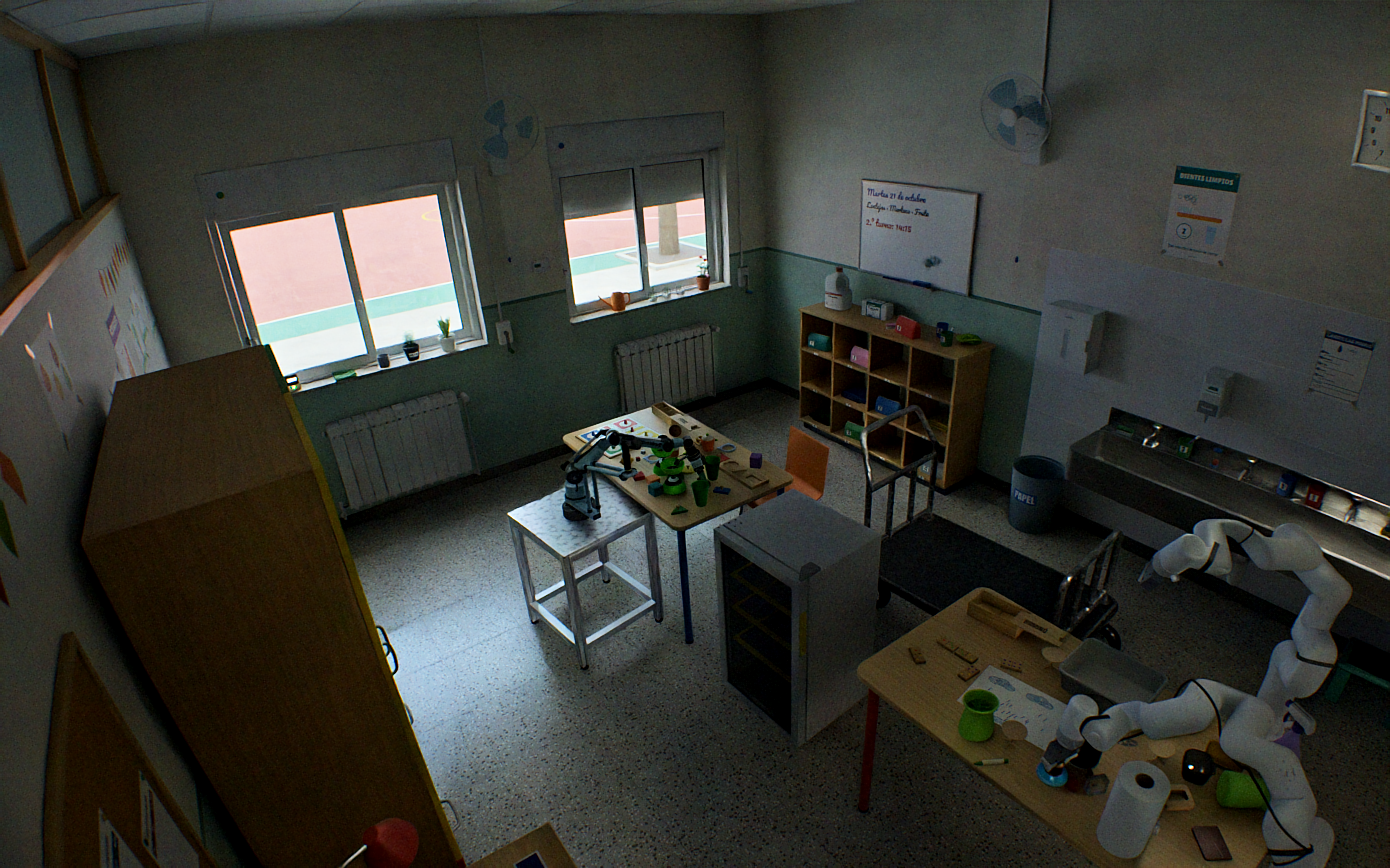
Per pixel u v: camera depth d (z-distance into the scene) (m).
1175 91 3.081
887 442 5.104
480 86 4.167
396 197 4.241
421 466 4.722
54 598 1.029
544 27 4.256
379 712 1.616
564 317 5.007
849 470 4.954
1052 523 4.267
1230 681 3.058
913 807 2.655
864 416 5.405
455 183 4.343
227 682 1.382
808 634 2.685
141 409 1.682
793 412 5.836
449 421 4.731
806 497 3.054
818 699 2.891
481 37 4.055
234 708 1.407
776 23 4.984
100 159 3.165
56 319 1.551
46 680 0.886
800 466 4.003
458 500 4.845
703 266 5.589
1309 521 3.038
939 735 2.104
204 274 3.657
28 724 0.775
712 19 4.876
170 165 3.391
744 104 5.262
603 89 4.611
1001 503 4.492
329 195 3.902
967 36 3.849
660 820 2.667
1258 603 3.422
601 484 3.621
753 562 2.728
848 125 4.752
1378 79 2.399
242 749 1.445
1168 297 3.411
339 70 3.704
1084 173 3.569
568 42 4.373
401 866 1.446
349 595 1.483
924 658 2.372
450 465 4.747
